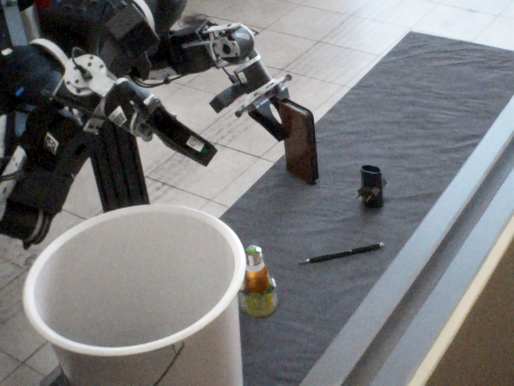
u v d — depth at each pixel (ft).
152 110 3.650
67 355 3.486
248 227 5.290
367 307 1.326
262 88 5.476
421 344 1.257
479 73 6.626
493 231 1.451
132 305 4.260
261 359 4.413
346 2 14.118
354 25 13.424
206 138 11.093
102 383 3.502
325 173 5.696
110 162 5.073
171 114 3.807
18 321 8.569
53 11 4.602
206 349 3.562
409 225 5.213
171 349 3.428
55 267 3.870
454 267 1.386
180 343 3.377
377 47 12.796
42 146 3.935
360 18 13.609
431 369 1.218
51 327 3.785
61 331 3.900
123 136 5.021
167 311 4.320
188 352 3.490
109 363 3.409
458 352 1.309
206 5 14.368
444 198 1.533
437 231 1.461
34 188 3.864
